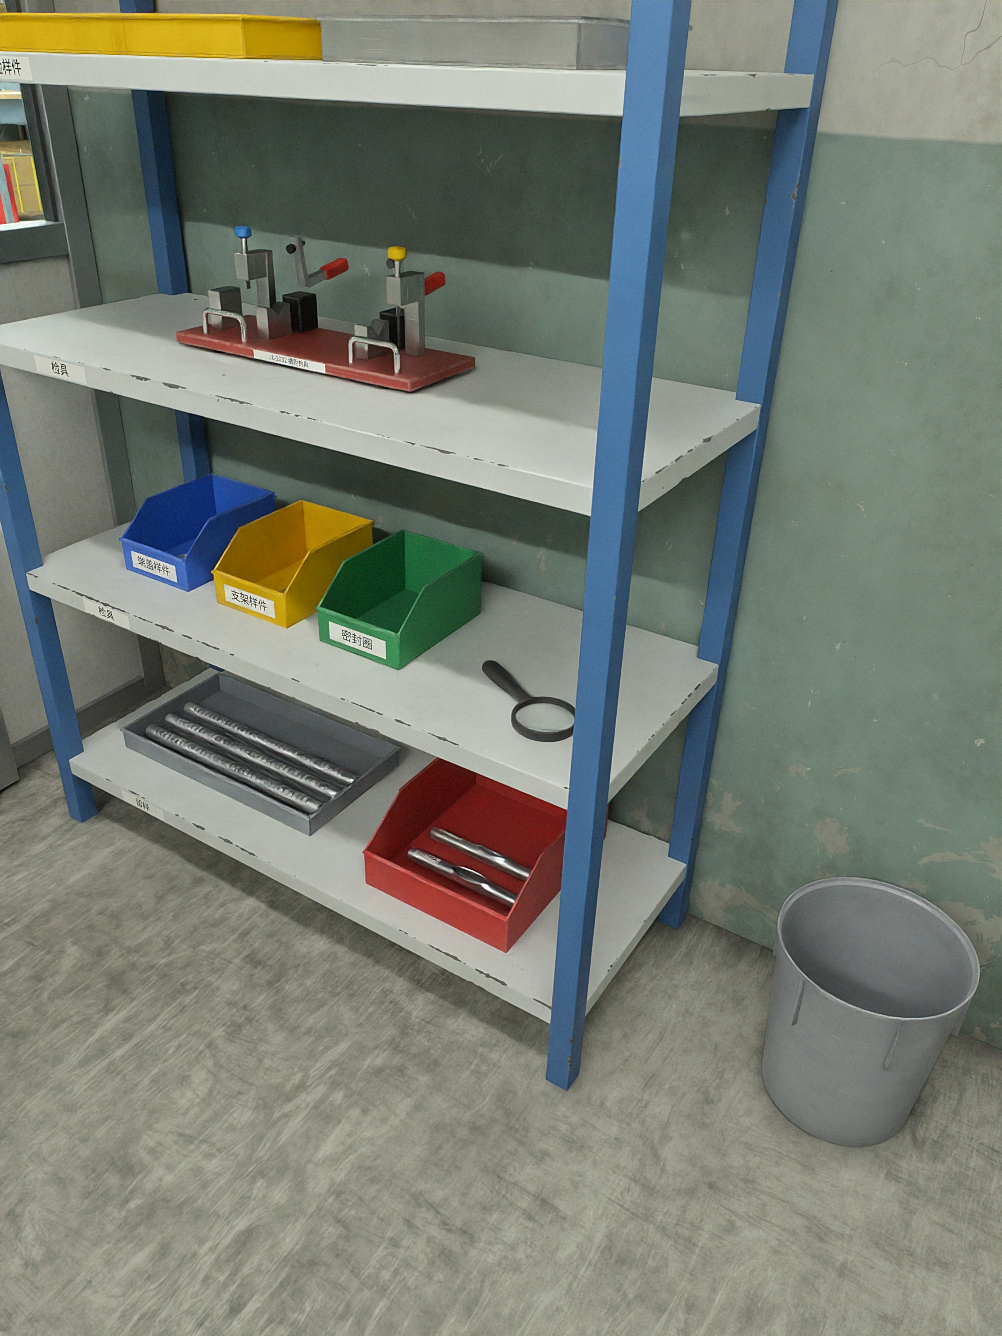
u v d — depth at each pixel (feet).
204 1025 4.873
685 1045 4.835
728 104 2.948
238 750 5.859
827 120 3.610
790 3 3.522
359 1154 4.321
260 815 5.496
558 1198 4.174
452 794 5.552
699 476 4.451
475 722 4.185
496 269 4.564
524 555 5.154
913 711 4.370
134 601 5.028
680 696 4.391
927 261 3.625
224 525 5.194
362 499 5.599
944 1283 3.917
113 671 7.036
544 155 4.224
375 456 3.642
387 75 2.996
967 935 4.687
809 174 3.714
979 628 4.069
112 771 5.799
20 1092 4.540
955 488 3.896
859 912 4.613
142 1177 4.212
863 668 4.412
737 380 4.180
